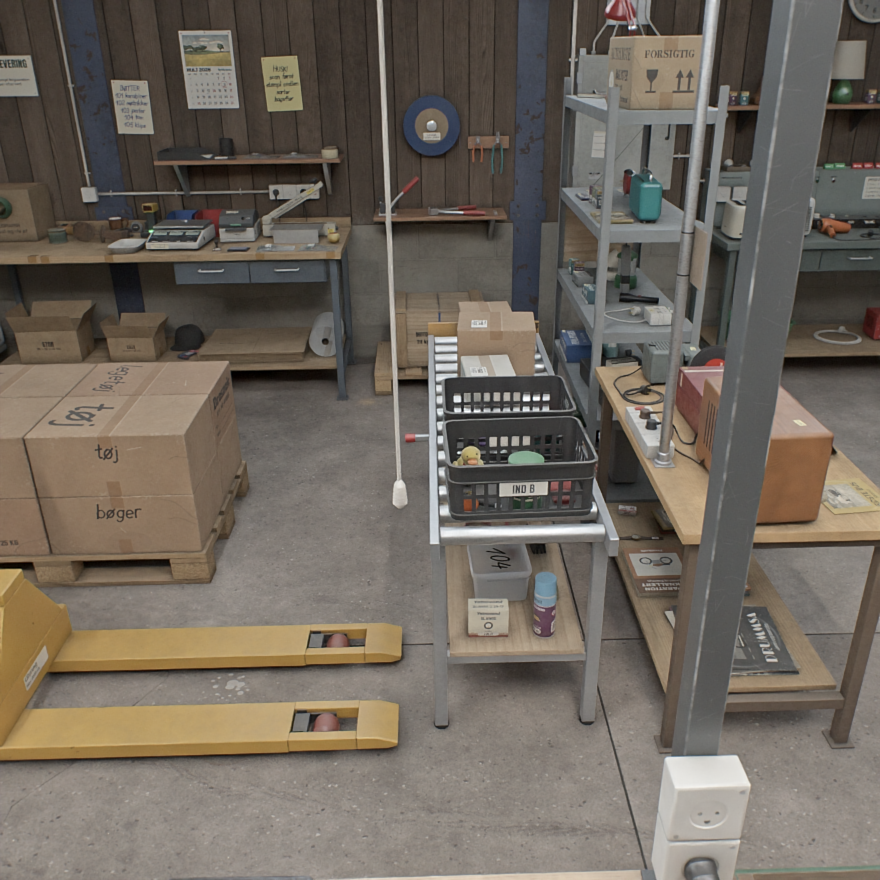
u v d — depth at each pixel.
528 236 5.352
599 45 4.900
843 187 5.083
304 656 2.792
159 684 2.783
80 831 2.262
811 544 2.211
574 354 4.045
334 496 3.935
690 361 3.044
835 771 2.423
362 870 2.147
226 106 4.980
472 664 2.857
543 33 4.860
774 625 2.688
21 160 5.082
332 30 4.828
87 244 4.861
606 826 2.260
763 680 2.485
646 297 3.629
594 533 2.240
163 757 2.496
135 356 5.068
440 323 3.746
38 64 4.862
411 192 5.222
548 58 4.921
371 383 5.250
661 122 2.957
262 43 4.847
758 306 0.720
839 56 4.798
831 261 4.801
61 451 3.057
